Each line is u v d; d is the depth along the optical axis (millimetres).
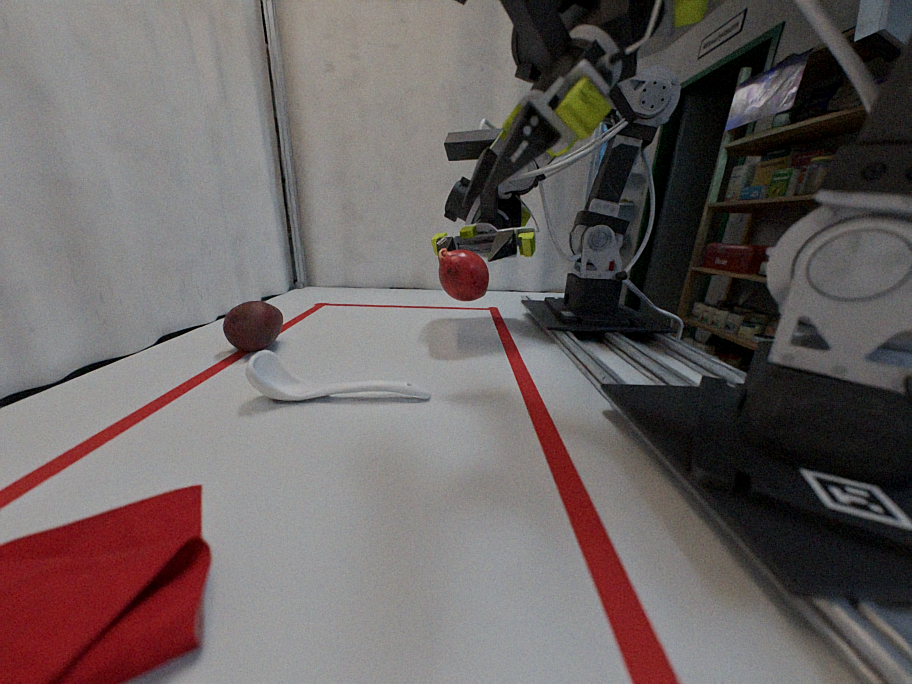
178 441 279
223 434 289
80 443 273
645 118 495
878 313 181
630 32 267
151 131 485
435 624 155
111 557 161
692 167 2979
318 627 153
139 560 157
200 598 148
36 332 355
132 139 465
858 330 188
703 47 2453
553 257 943
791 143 1701
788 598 167
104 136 431
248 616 157
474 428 306
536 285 959
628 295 3385
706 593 171
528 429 307
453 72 796
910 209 169
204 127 581
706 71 2417
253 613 158
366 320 641
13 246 339
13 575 153
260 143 749
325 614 158
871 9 972
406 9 766
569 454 274
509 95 811
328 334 555
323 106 828
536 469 256
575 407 346
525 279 963
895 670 127
